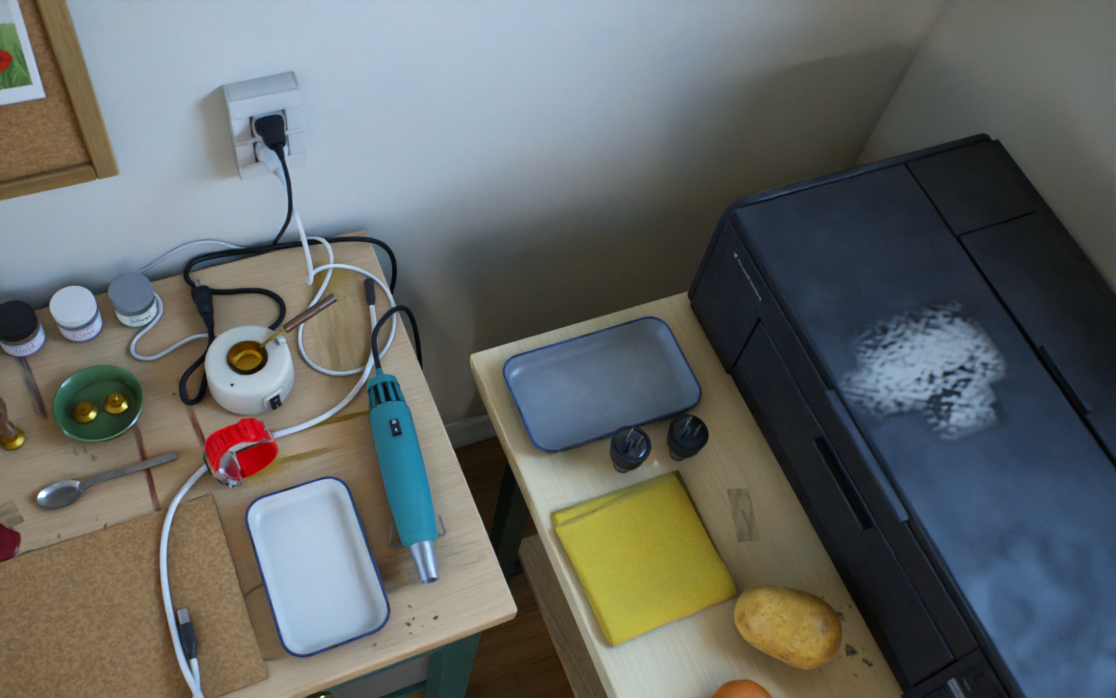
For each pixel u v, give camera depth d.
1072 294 1.128
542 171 1.406
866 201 1.155
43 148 1.035
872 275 1.105
